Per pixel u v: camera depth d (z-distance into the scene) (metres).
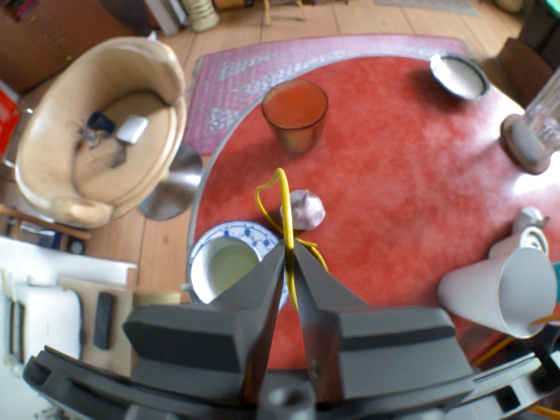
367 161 0.354
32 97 2.117
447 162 0.332
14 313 0.380
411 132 0.359
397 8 1.462
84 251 1.177
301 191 0.318
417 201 0.321
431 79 0.389
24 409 0.348
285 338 0.291
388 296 0.287
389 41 1.322
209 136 1.267
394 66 0.411
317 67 0.435
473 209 0.301
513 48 0.959
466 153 0.330
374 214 0.327
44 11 1.272
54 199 0.491
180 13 1.737
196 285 0.280
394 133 0.363
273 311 0.091
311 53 1.371
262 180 0.372
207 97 1.374
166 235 1.121
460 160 0.329
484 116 0.346
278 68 1.360
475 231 0.290
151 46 0.610
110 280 0.903
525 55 0.875
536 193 0.283
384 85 0.398
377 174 0.345
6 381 0.335
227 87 1.375
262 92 1.310
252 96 1.313
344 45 1.360
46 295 0.466
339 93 0.405
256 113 0.418
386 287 0.291
